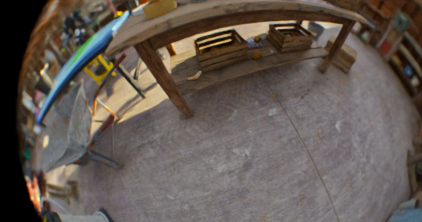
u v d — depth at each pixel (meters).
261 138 0.954
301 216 0.688
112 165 0.762
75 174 0.660
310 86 1.187
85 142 0.499
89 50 0.471
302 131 0.976
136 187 0.750
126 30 0.348
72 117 0.370
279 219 0.690
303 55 1.078
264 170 0.850
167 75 0.611
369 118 1.026
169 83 0.650
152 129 0.978
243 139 0.951
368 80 1.306
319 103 1.098
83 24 0.525
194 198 0.756
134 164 0.833
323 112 1.055
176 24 0.363
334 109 1.070
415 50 0.769
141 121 1.011
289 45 1.017
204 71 0.943
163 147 0.912
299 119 1.023
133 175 0.791
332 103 1.101
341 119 1.022
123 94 1.164
